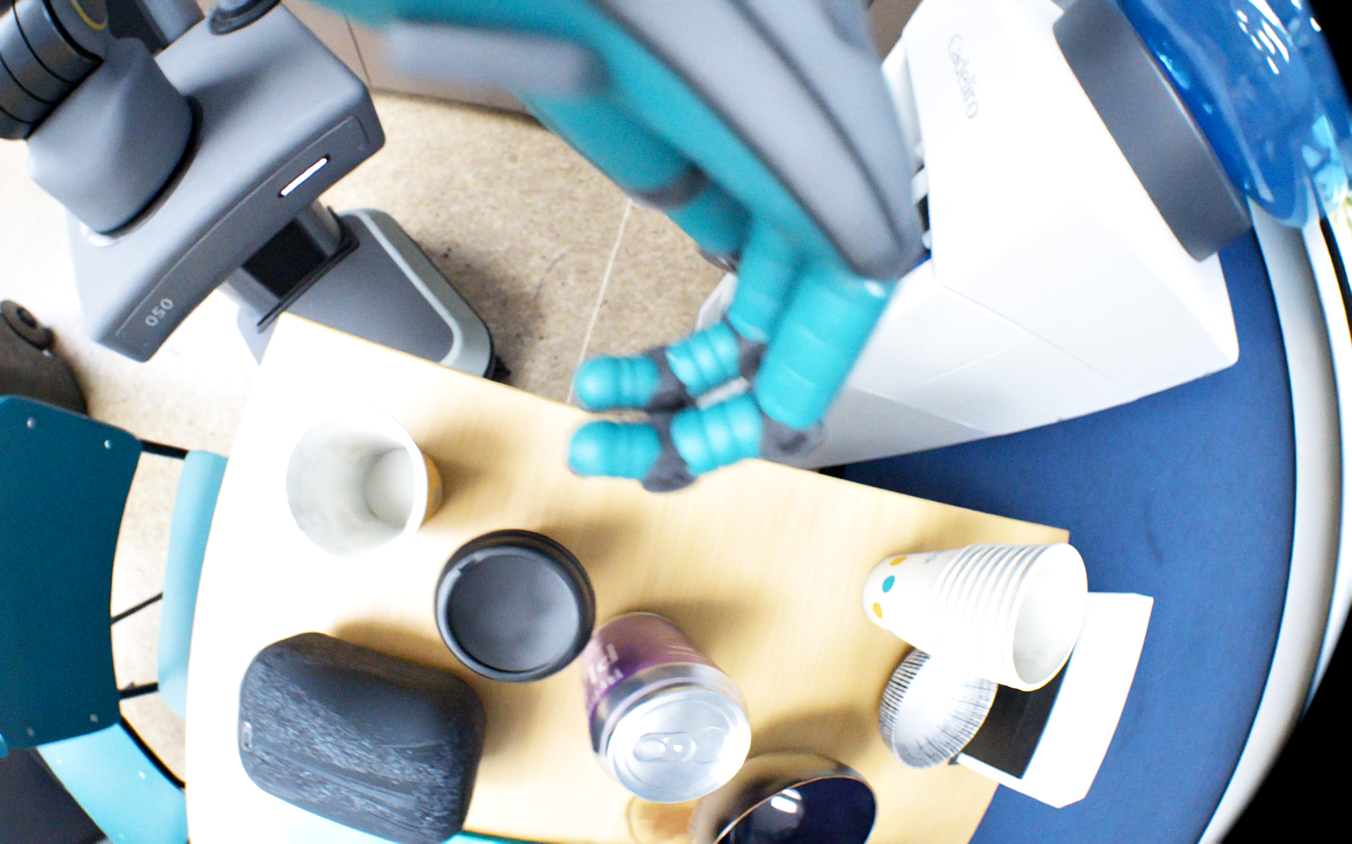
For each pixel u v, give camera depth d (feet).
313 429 0.667
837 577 0.929
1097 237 0.554
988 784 0.755
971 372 1.201
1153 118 0.445
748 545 0.936
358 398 0.944
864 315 0.209
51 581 0.830
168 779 1.128
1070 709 0.549
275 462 0.886
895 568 0.848
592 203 3.890
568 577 0.569
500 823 0.710
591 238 3.800
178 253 0.848
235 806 0.606
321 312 2.617
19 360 2.099
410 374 0.969
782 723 0.827
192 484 1.631
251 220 0.980
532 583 0.568
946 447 2.148
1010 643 0.456
